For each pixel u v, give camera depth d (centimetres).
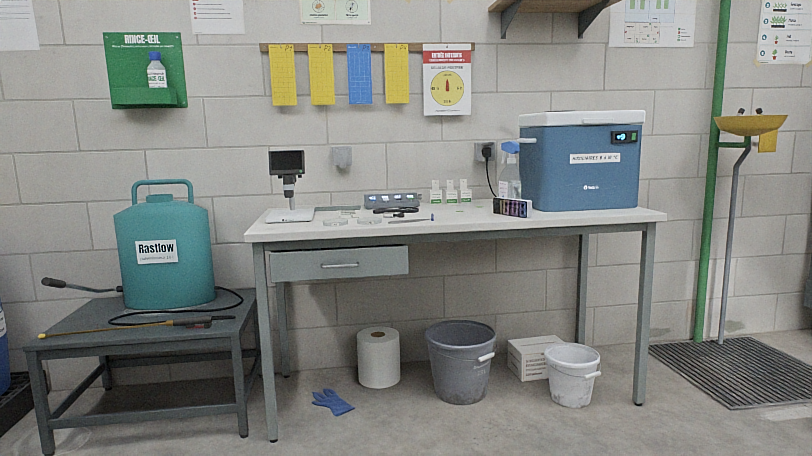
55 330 185.7
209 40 211.0
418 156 230.9
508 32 226.4
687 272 259.3
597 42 232.5
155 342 178.9
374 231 173.1
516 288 248.5
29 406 210.9
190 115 215.1
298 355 239.9
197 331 181.2
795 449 174.0
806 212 262.3
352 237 176.4
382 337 225.0
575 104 236.2
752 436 181.8
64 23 203.0
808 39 245.6
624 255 253.0
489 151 226.8
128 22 205.9
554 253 247.9
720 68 234.3
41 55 203.9
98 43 205.8
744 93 246.3
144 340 177.0
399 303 242.0
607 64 234.9
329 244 175.7
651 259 192.1
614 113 191.6
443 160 232.7
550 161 191.7
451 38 223.7
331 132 224.0
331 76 216.3
